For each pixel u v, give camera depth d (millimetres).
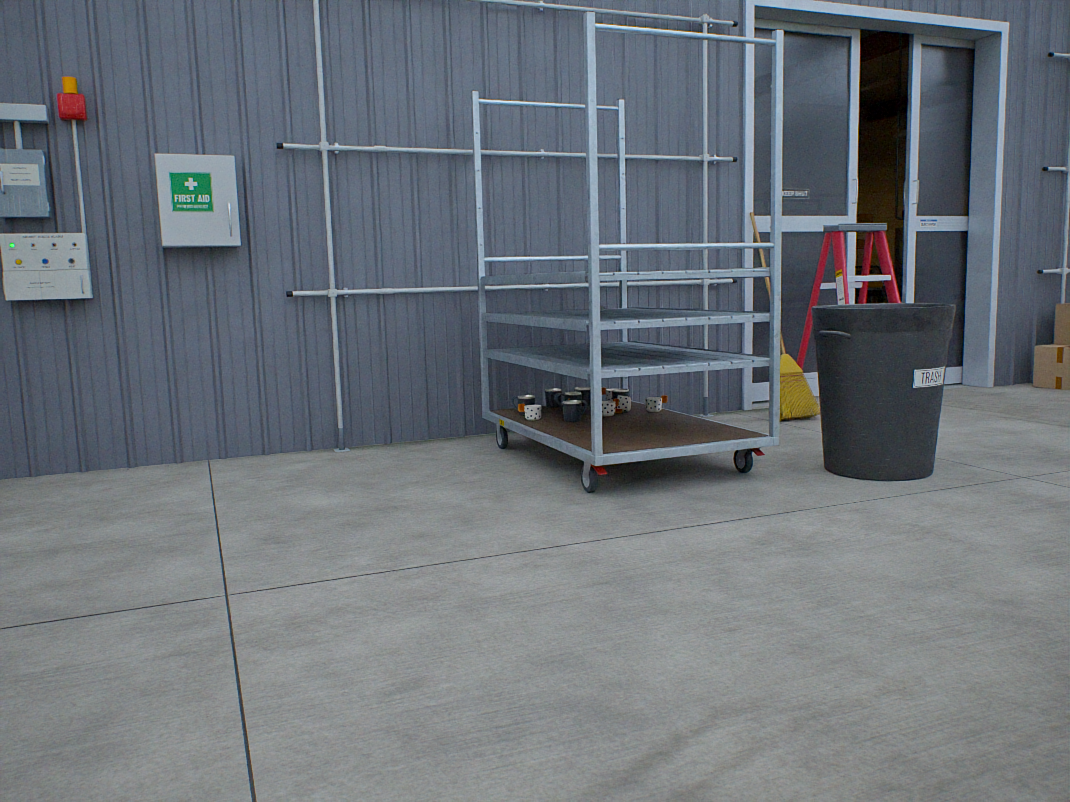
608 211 5527
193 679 2098
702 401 5947
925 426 3861
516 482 4066
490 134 5167
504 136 5220
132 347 4600
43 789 1649
